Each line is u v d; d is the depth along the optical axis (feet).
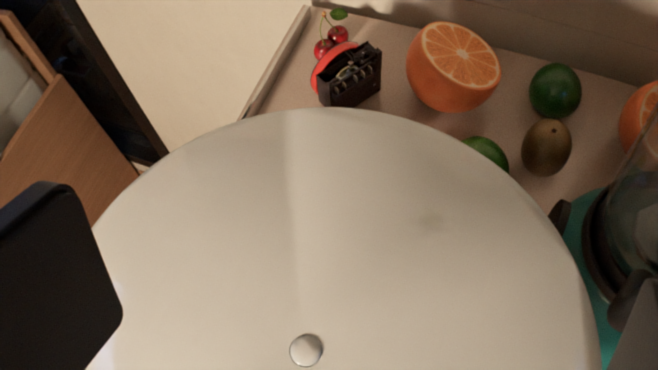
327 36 1.966
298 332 0.839
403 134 1.004
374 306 0.850
